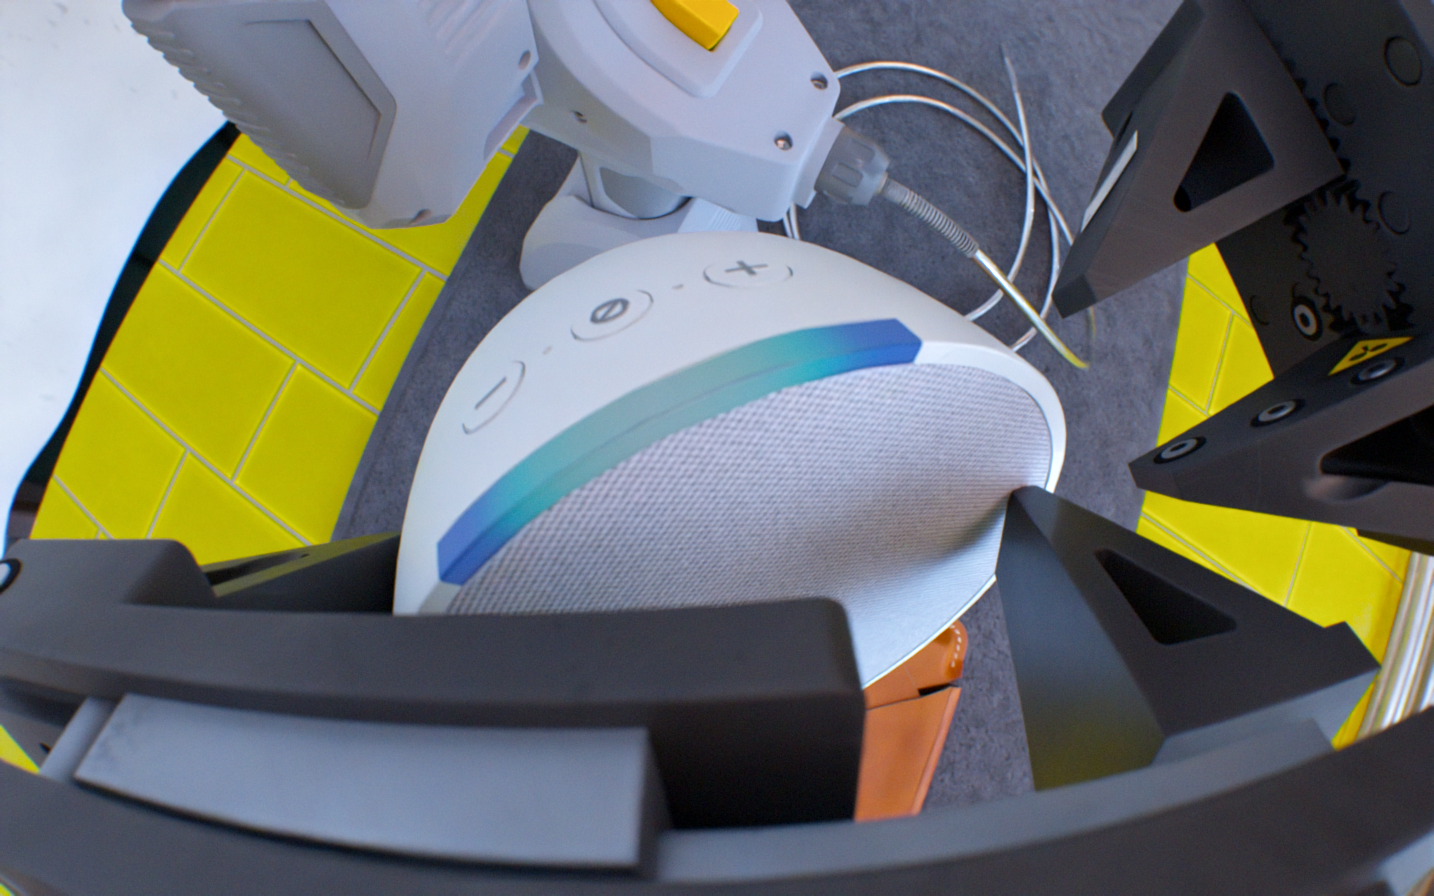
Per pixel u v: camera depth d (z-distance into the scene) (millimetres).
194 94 285
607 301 67
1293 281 88
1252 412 76
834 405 61
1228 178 79
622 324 63
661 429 54
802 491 68
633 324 63
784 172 161
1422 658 300
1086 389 313
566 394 59
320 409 297
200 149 350
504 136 145
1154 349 318
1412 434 59
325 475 293
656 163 159
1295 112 66
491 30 110
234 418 294
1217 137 77
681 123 146
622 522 60
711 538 68
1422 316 60
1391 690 285
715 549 70
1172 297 324
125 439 288
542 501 54
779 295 63
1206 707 53
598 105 144
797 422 60
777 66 155
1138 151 76
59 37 188
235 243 307
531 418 59
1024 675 87
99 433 288
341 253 309
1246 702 52
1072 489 305
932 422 69
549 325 70
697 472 60
